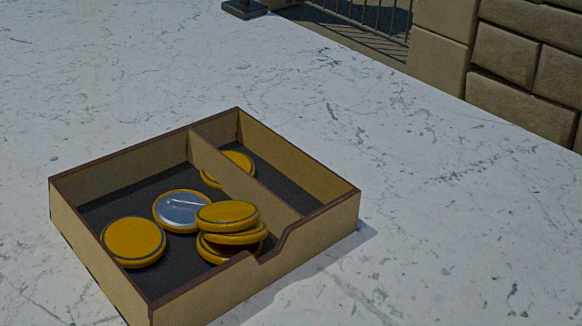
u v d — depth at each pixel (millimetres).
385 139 708
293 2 3949
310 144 691
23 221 554
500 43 2582
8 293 478
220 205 539
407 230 567
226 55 896
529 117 2538
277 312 474
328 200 584
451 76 2786
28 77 805
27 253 518
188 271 502
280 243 499
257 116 742
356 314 475
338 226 542
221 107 757
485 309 486
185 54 893
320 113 755
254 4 1059
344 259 529
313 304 482
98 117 722
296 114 750
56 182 548
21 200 580
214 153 602
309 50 926
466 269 525
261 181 617
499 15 2567
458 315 479
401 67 3220
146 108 747
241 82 821
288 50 923
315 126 727
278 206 535
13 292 479
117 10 1040
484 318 478
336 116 750
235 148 668
